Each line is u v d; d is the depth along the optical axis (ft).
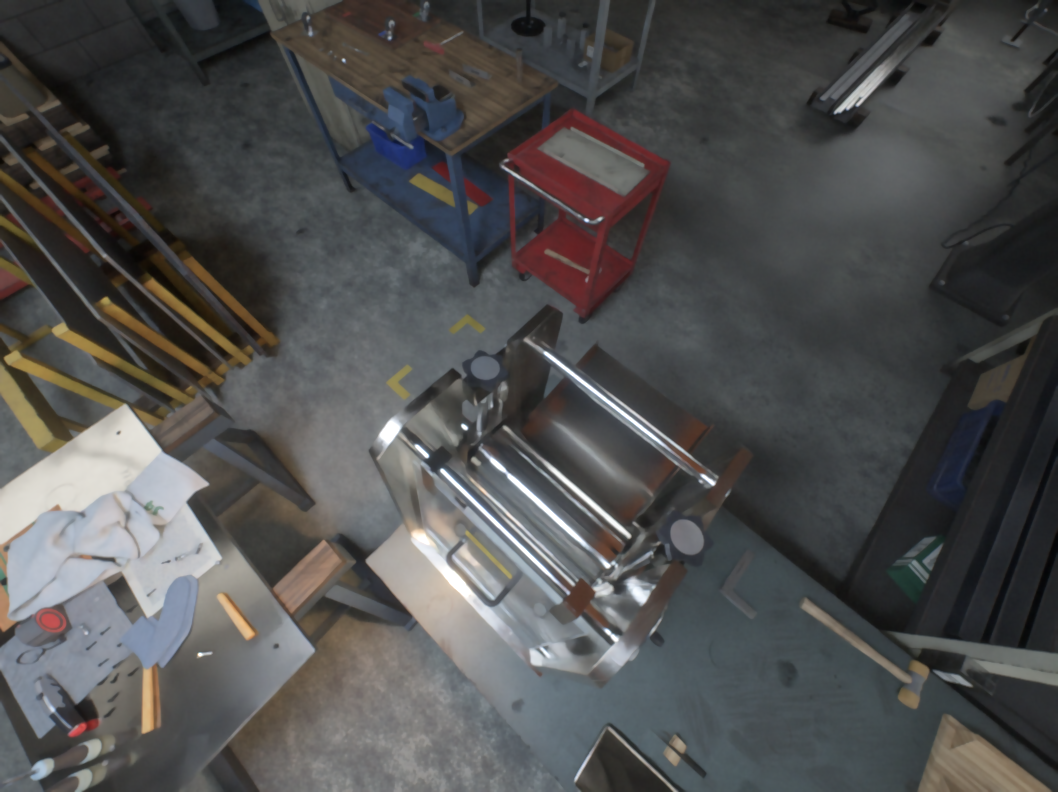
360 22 6.350
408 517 2.600
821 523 6.073
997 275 7.330
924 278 8.058
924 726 3.420
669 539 1.765
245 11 10.678
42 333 7.155
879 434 6.675
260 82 10.416
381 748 4.903
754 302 7.751
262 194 8.752
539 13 10.726
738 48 11.407
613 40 9.772
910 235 8.535
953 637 3.984
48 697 3.235
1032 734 3.693
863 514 6.136
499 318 7.513
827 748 3.350
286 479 6.057
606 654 1.445
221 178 8.937
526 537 1.721
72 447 4.230
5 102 7.232
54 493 4.034
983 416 5.814
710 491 1.859
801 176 9.244
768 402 6.885
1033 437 4.734
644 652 3.612
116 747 3.227
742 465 1.910
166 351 5.840
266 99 10.128
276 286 7.741
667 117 10.067
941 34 11.877
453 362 7.115
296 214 8.523
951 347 7.396
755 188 9.057
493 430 2.708
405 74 5.915
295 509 6.044
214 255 8.033
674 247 8.298
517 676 3.524
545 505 2.428
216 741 3.251
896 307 7.752
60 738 3.245
